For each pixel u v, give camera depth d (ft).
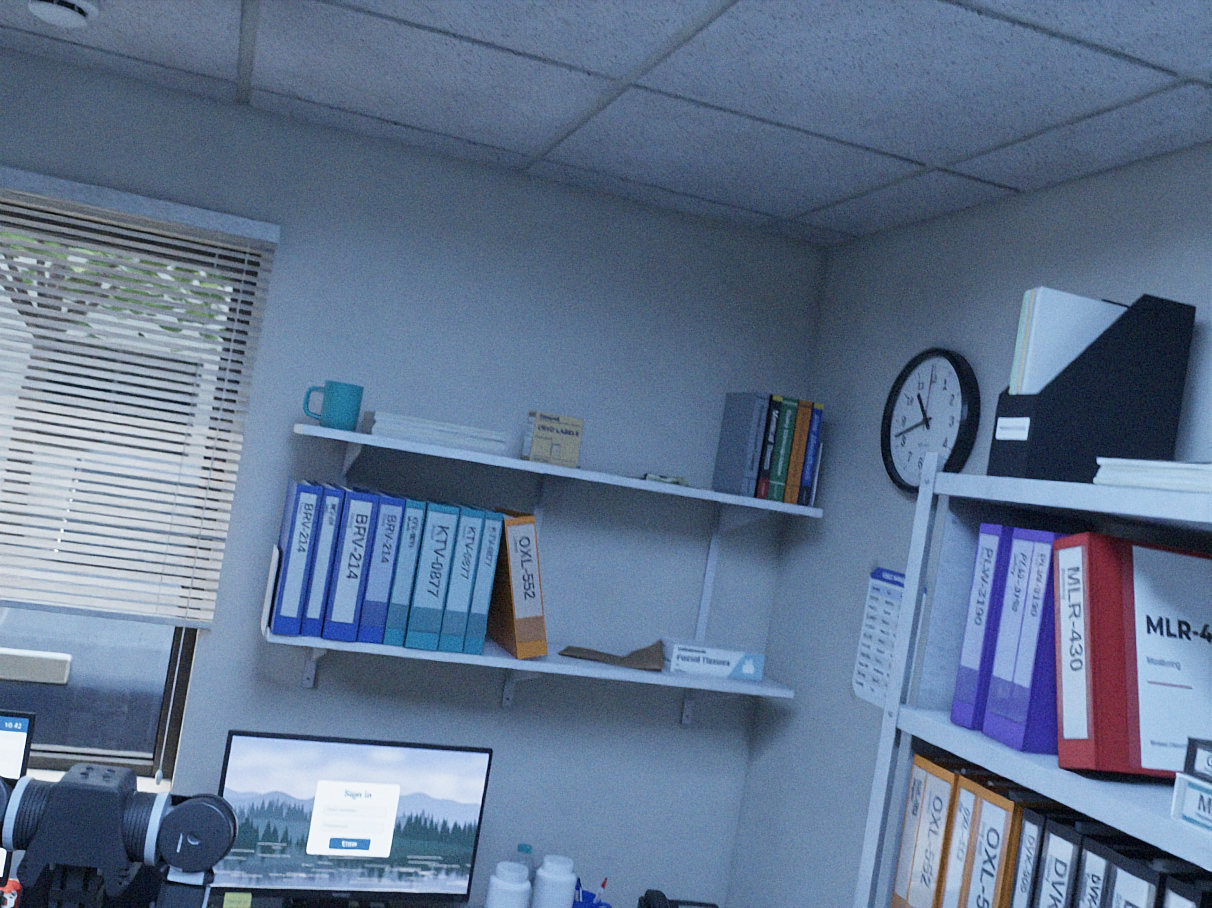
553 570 9.209
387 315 8.759
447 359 8.905
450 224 8.881
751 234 9.632
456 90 7.213
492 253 8.985
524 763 9.185
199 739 8.446
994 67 5.537
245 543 8.501
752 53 5.850
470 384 8.964
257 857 7.696
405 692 8.885
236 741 7.621
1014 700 5.291
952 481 5.828
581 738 9.321
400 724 8.881
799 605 9.359
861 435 8.879
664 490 8.417
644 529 9.428
